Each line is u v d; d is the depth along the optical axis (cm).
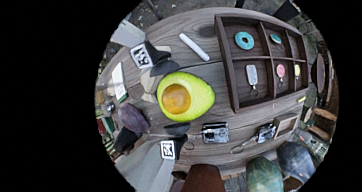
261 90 12.0
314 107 113.9
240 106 10.8
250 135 14.9
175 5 49.5
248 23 8.2
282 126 15.0
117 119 11.6
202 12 8.1
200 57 10.5
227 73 9.6
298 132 85.8
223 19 7.3
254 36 9.5
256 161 14.9
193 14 8.1
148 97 10.1
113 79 8.1
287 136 17.4
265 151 17.7
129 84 10.0
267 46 8.7
